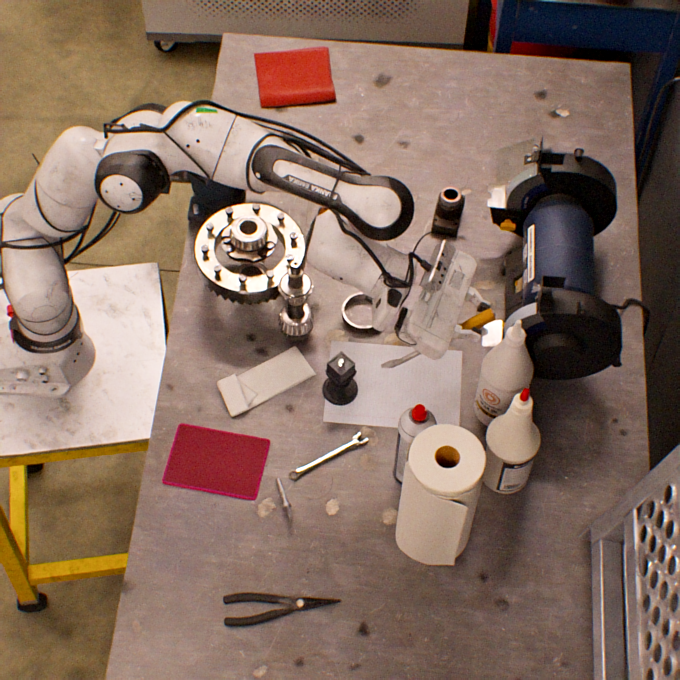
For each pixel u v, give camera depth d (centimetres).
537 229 247.2
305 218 270.1
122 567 302.3
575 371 245.0
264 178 204.3
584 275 241.0
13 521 307.7
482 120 285.6
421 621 224.5
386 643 222.3
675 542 196.4
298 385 248.9
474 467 209.0
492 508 236.2
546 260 242.1
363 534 232.9
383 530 233.4
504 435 224.4
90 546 327.2
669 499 210.4
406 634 223.2
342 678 218.9
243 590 226.7
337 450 241.1
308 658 220.6
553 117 286.6
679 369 302.4
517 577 229.2
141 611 224.2
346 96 288.4
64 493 334.7
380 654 221.2
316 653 221.1
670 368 311.7
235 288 245.8
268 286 246.2
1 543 282.1
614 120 286.6
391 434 243.7
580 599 227.3
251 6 410.0
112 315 268.3
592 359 241.1
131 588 226.4
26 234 230.3
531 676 219.8
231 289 245.7
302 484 237.8
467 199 273.8
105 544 327.6
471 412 246.6
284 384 248.5
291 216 270.3
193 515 234.0
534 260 244.0
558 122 285.9
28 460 254.2
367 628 223.6
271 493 236.7
